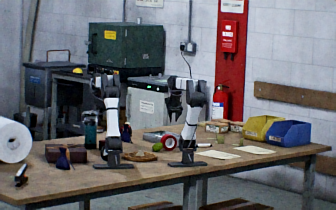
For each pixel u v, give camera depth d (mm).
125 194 7337
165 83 7905
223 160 4648
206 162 4581
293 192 7634
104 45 8498
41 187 3912
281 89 7619
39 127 9538
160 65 8689
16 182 3912
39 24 10341
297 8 7468
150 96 8036
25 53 10451
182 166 4449
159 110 7957
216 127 5452
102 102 4774
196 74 8436
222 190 7607
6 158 4354
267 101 7790
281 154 4870
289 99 7561
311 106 7429
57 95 9229
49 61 10241
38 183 3984
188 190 4471
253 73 7891
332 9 7199
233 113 8084
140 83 8134
